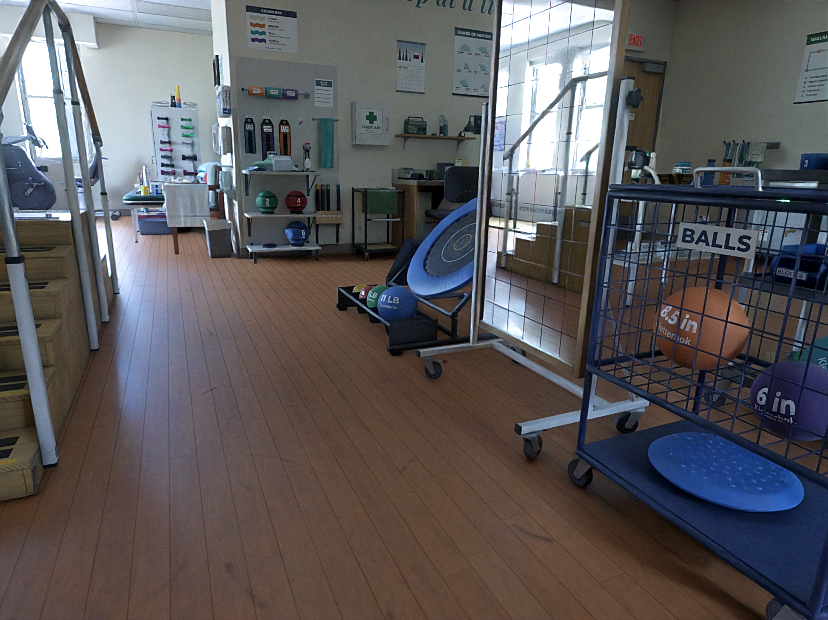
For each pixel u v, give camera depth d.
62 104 2.074
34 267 1.966
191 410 1.843
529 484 1.453
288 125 4.671
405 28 4.945
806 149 5.083
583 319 1.586
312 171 4.634
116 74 7.991
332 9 4.638
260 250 4.588
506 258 1.944
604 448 1.411
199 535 1.224
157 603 1.033
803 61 5.037
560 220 1.655
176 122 7.578
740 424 1.831
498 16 1.847
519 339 1.901
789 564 1.004
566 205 1.624
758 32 5.391
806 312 2.012
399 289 2.566
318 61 4.698
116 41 7.890
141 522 1.264
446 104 5.306
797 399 0.937
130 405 1.871
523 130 1.785
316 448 1.613
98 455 1.548
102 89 7.965
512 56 1.804
